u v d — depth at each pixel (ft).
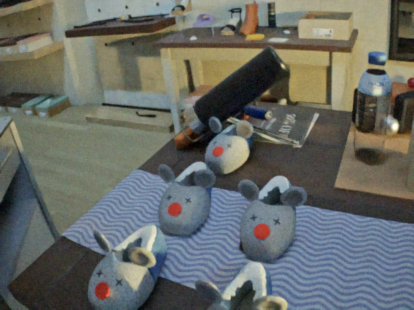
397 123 2.291
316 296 1.332
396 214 1.678
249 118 2.914
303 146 2.412
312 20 5.948
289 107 3.022
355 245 1.543
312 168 2.161
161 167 1.850
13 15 11.070
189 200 1.754
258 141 2.550
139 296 1.334
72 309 1.399
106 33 8.228
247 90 2.249
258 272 1.257
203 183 1.791
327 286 1.367
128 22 8.259
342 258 1.487
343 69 5.754
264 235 1.508
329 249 1.550
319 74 7.600
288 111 2.933
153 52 9.102
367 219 1.682
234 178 2.171
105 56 9.951
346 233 1.622
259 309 1.078
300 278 1.429
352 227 1.651
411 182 1.772
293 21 7.302
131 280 1.336
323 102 7.868
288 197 1.563
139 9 8.652
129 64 9.675
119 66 9.883
